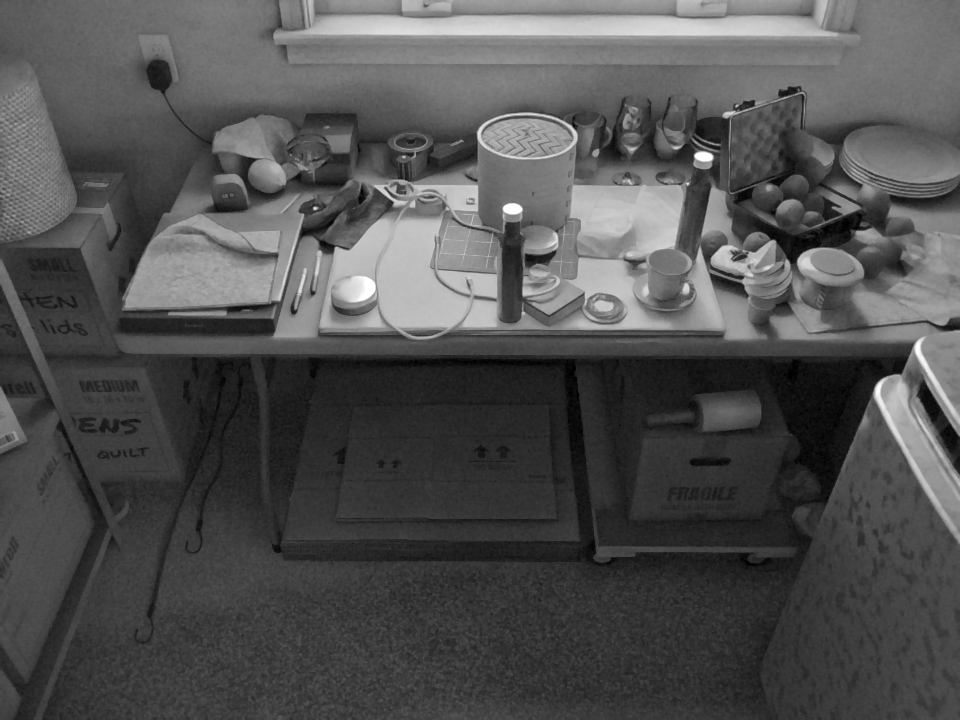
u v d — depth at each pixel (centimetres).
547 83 213.4
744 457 194.8
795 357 172.3
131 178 231.3
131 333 168.0
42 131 186.9
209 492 234.3
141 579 214.4
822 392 262.5
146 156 227.0
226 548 221.1
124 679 195.4
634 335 167.7
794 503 231.8
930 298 174.8
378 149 219.9
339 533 214.8
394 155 210.2
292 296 176.4
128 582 213.8
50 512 192.1
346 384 253.7
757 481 200.1
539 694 192.9
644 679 195.5
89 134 223.0
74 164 228.6
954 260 180.1
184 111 218.7
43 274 195.2
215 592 211.7
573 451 245.1
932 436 126.0
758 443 191.7
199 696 192.5
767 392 200.2
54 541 194.1
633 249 184.3
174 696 192.5
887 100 215.9
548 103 216.8
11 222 189.0
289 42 202.6
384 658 199.1
